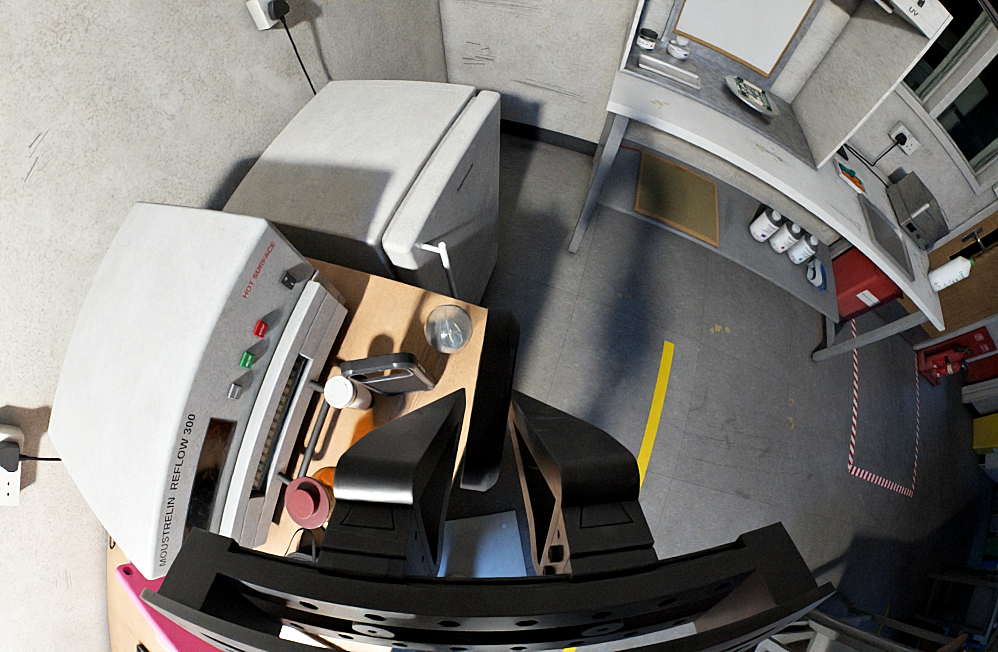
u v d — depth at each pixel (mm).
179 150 408
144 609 234
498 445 126
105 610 335
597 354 1298
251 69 454
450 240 689
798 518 1090
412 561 65
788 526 1086
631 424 1231
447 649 65
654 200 1207
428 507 101
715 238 1166
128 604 353
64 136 159
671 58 687
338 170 548
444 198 564
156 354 241
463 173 604
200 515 270
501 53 1109
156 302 255
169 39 236
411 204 524
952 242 540
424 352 480
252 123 550
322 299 390
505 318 134
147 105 284
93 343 248
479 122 578
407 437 86
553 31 932
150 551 195
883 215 559
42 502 230
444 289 777
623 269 1386
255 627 55
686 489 1162
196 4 229
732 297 1354
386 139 565
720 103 630
